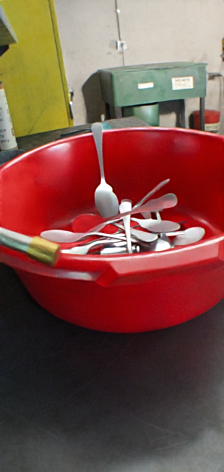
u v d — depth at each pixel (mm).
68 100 1193
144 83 2540
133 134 531
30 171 489
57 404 276
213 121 3142
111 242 424
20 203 472
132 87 2540
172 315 304
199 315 347
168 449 227
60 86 1155
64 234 452
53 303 323
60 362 317
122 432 246
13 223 448
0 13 363
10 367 317
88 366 310
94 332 347
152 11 2749
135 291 269
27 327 364
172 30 2889
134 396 275
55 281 285
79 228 515
